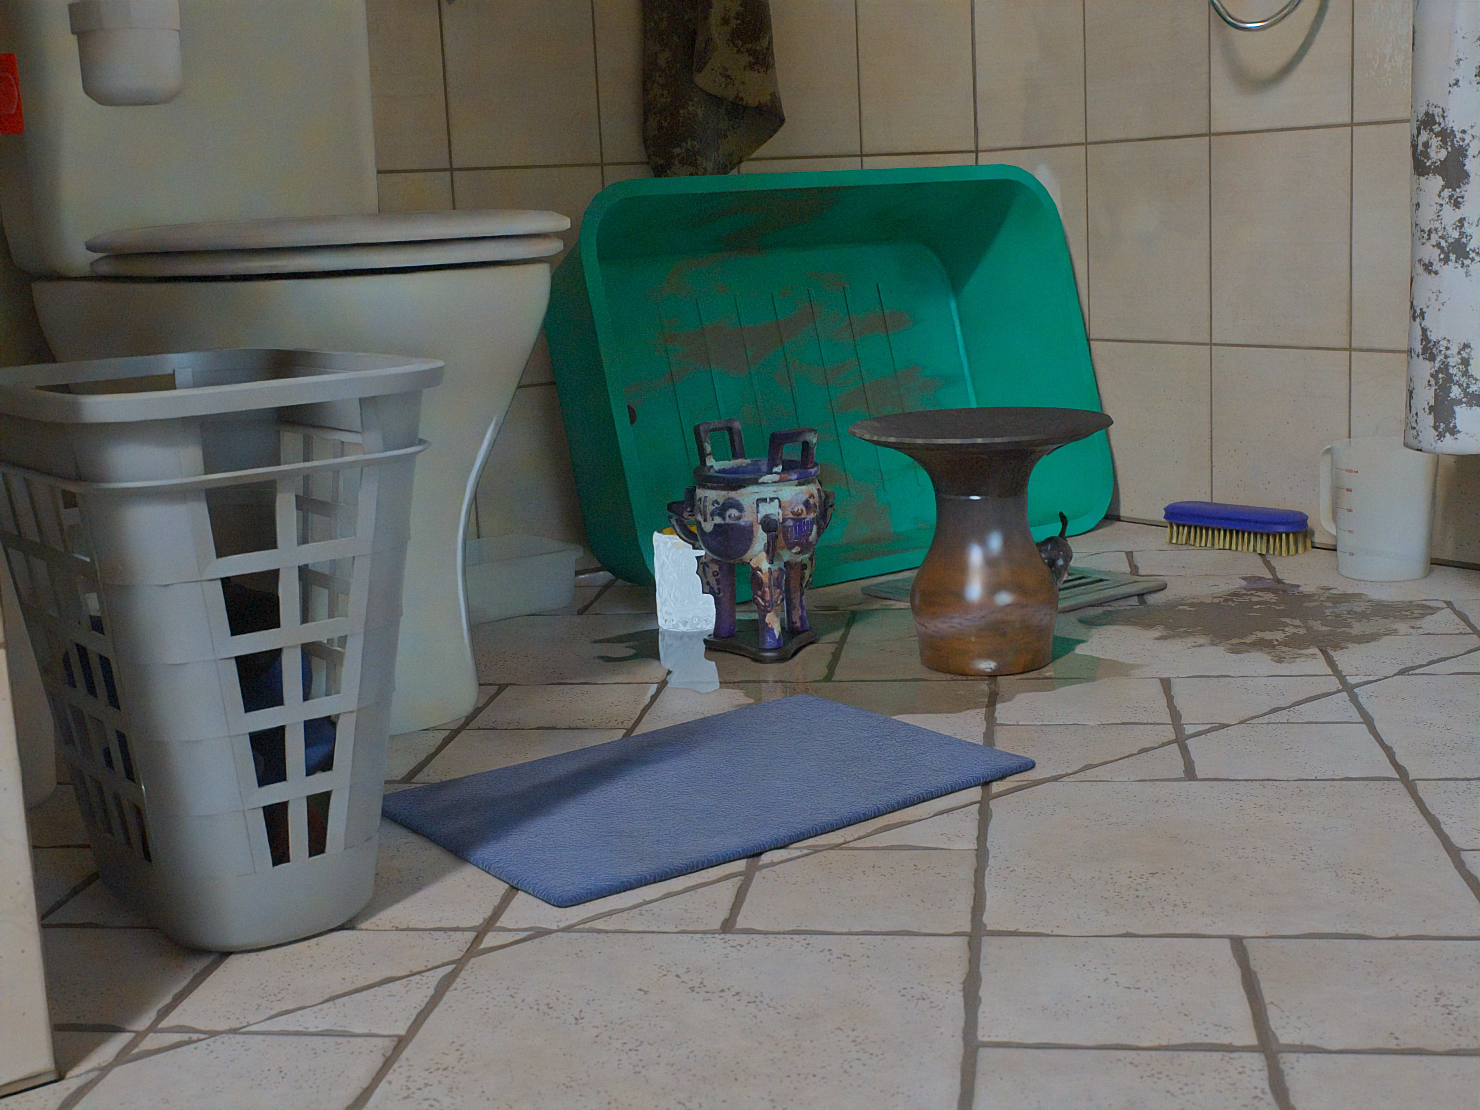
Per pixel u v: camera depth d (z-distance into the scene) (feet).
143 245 5.131
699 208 7.427
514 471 7.592
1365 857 4.182
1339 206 7.342
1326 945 3.716
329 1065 3.406
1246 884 4.058
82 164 5.887
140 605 3.648
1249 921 3.857
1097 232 8.342
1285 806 4.544
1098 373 8.459
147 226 6.036
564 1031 3.500
